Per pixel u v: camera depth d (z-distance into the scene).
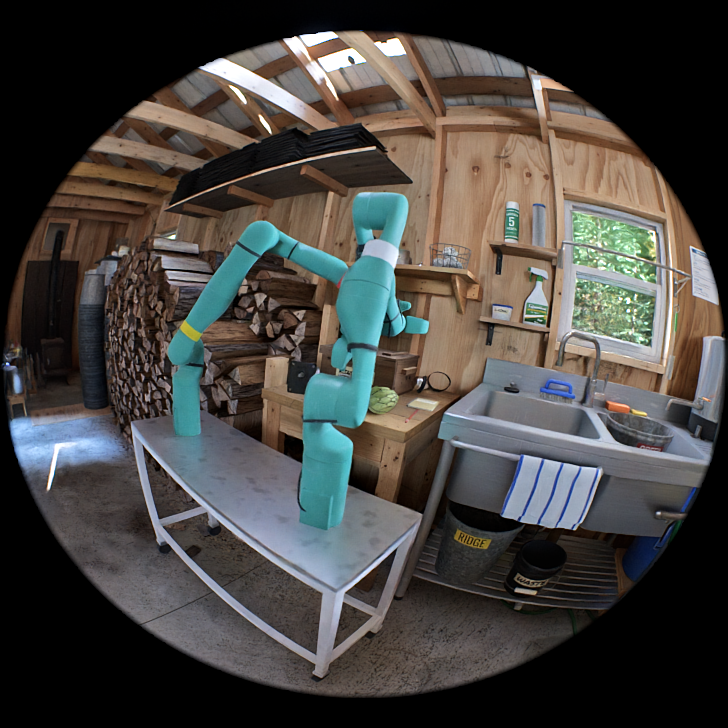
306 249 0.843
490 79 0.988
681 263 0.886
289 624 0.805
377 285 0.572
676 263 0.854
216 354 1.208
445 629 0.825
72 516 0.918
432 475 1.483
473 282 1.326
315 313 1.464
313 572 0.456
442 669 0.599
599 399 1.077
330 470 0.573
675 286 0.878
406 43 0.817
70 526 0.843
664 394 0.960
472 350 1.508
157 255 1.430
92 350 2.146
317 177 1.492
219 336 1.316
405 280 1.525
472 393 1.136
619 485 0.645
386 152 1.484
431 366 1.615
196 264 1.614
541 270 1.211
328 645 0.471
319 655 0.494
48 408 1.884
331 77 1.285
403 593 1.001
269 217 2.069
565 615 0.768
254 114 1.590
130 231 3.491
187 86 1.313
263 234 0.762
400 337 1.682
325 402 0.550
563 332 1.270
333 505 0.593
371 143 1.348
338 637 0.772
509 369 1.324
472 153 1.363
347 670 0.600
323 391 0.555
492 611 0.904
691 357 0.916
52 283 2.469
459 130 1.352
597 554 0.969
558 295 1.205
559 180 1.101
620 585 0.685
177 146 2.127
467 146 1.367
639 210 0.913
